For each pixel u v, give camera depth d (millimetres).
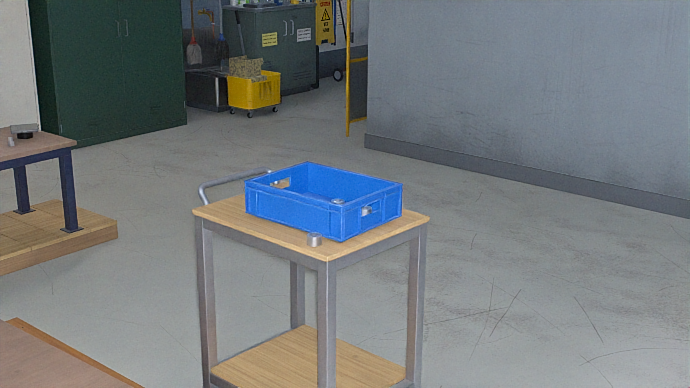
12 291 4153
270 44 8302
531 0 5565
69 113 6575
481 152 6084
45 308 3976
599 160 5515
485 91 5947
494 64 5852
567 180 5681
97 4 6566
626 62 5252
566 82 5539
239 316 3910
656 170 5286
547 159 5757
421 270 2803
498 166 6003
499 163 5992
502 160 5986
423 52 6208
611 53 5300
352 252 2515
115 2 6684
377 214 2636
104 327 3797
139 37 6921
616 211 5343
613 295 4153
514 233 4959
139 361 3510
